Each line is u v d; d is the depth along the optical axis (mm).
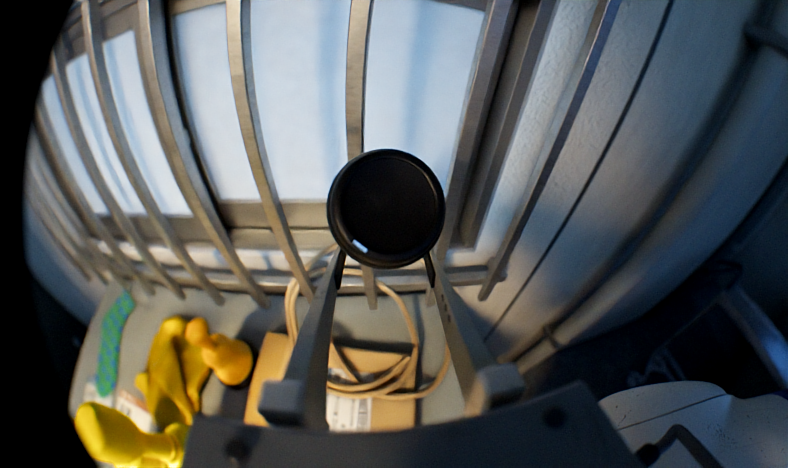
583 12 212
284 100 255
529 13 229
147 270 212
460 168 250
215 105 214
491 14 156
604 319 1241
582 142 343
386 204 118
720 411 67
